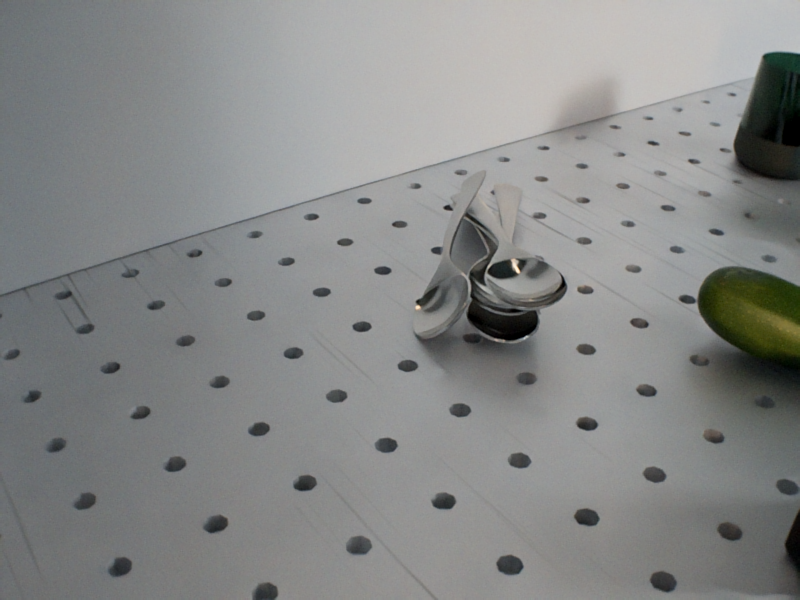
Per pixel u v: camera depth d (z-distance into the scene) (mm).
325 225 665
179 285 590
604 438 460
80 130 559
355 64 666
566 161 774
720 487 427
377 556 391
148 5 547
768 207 702
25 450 446
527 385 499
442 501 430
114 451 447
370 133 705
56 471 433
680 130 846
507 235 587
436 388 496
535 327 533
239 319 555
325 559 389
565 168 760
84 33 530
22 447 448
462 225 666
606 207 696
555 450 452
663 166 769
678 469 439
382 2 654
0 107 519
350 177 714
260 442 456
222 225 661
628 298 579
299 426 467
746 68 988
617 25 821
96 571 379
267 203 677
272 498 421
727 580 376
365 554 392
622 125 854
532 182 734
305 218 681
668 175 752
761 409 479
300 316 558
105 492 422
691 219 680
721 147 811
